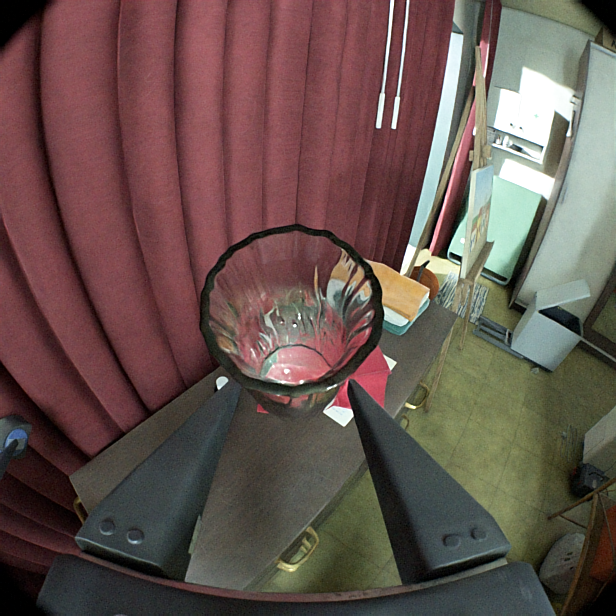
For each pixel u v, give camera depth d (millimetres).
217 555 383
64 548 543
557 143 1727
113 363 566
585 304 1732
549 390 1548
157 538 53
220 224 622
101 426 601
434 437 1335
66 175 343
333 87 654
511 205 2192
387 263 1642
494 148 2146
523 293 2091
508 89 1759
